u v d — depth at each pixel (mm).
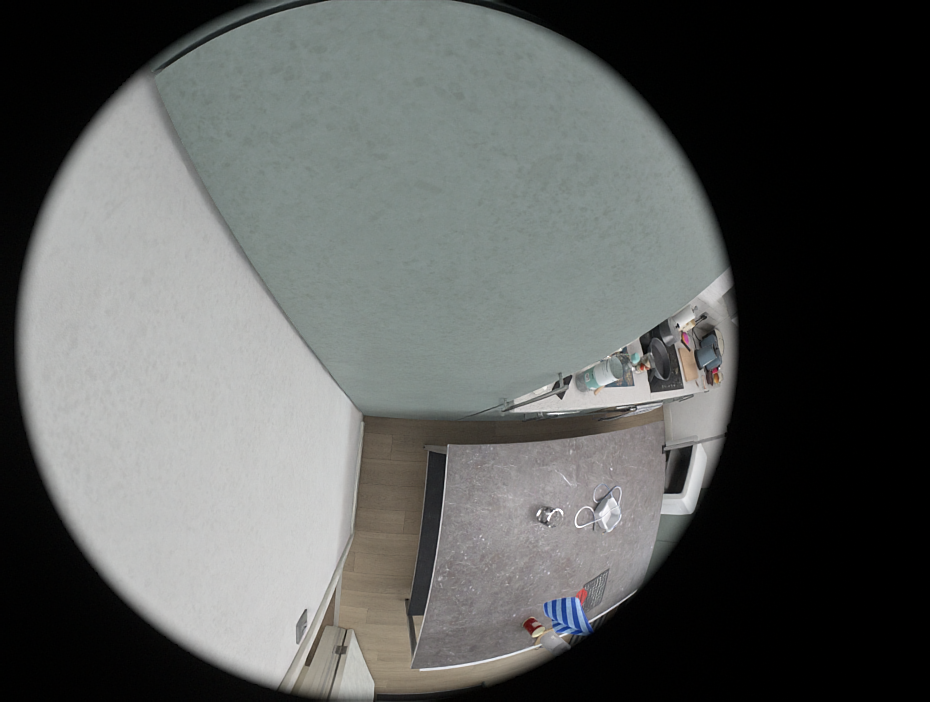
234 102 73
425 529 1117
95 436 66
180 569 96
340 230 174
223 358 210
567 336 287
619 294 179
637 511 577
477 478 818
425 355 407
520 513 733
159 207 105
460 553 688
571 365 395
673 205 63
